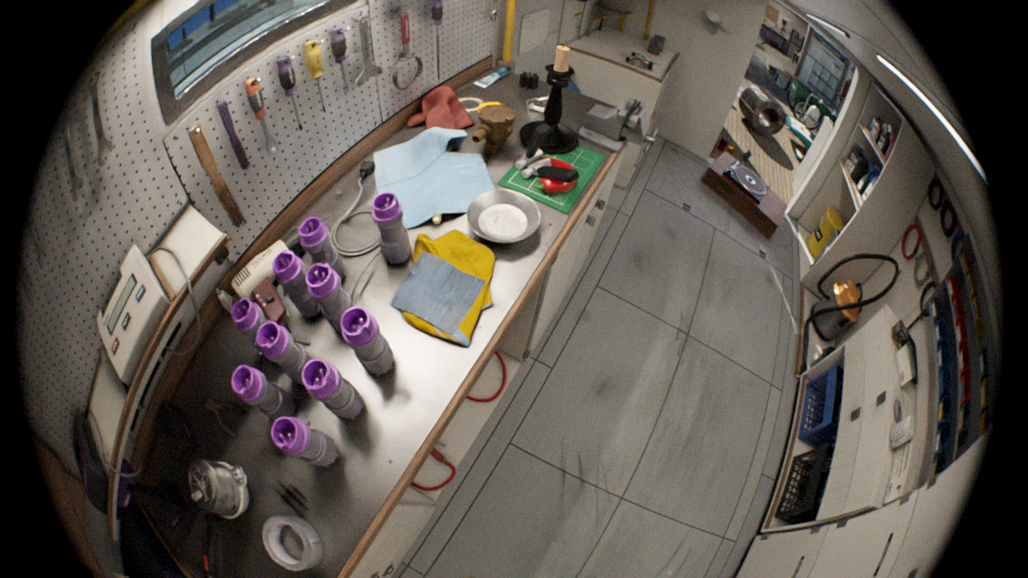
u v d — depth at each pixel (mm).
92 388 281
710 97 2025
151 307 340
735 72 1729
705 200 2250
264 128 541
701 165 2443
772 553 991
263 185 653
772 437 1523
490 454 1467
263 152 602
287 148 661
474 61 1093
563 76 787
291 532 505
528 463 1458
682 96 2157
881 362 864
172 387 576
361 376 658
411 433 619
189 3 134
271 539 461
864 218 1297
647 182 2263
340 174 879
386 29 677
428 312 708
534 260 795
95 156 145
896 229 1100
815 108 2725
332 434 604
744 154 2541
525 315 1233
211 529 443
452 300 735
